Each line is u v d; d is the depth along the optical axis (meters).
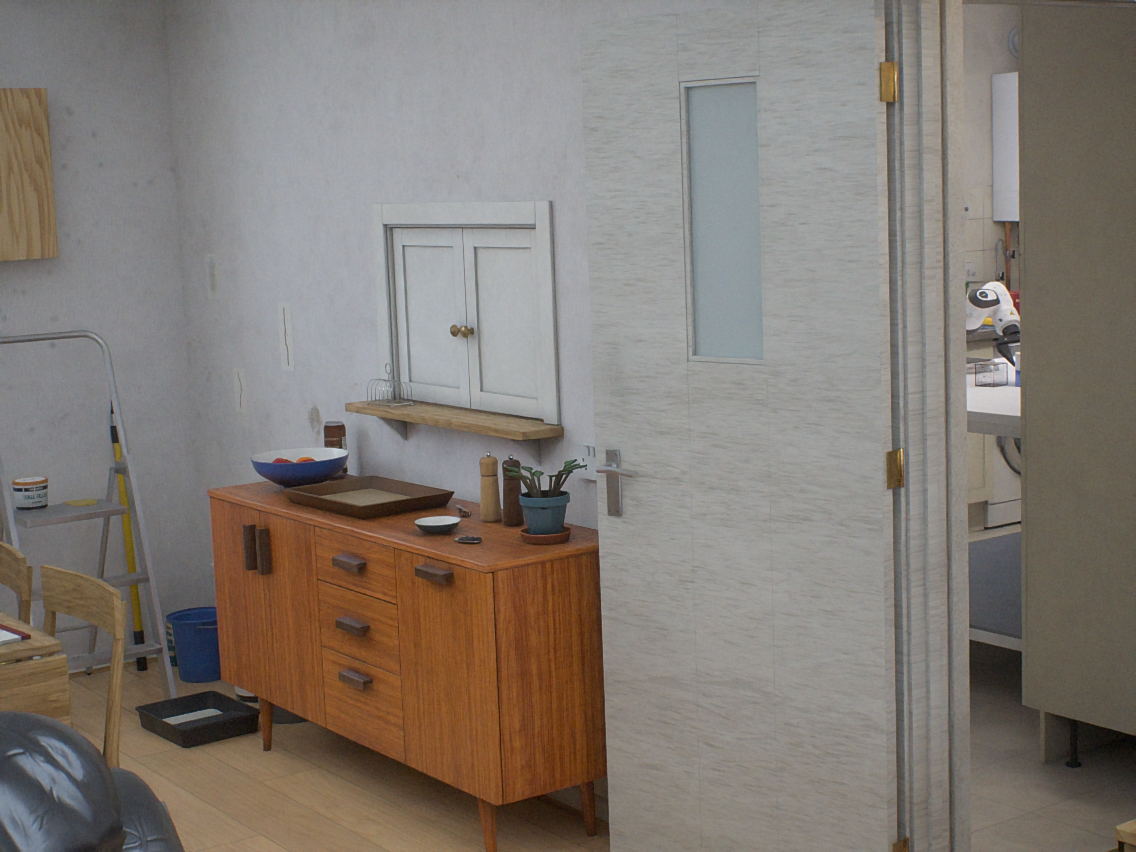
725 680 4.108
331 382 5.772
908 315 3.756
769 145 3.844
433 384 5.317
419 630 4.595
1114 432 4.834
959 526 3.963
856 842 3.906
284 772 5.339
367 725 4.871
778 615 3.980
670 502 4.158
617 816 4.397
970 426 5.705
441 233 5.180
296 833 4.835
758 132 3.863
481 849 4.670
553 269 4.731
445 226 5.136
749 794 4.099
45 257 6.199
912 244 3.746
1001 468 8.380
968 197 8.887
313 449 5.615
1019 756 5.223
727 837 4.160
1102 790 4.917
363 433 5.641
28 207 6.151
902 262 3.749
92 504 6.037
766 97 3.834
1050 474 5.022
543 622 4.421
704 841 4.211
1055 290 4.940
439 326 5.257
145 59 6.447
